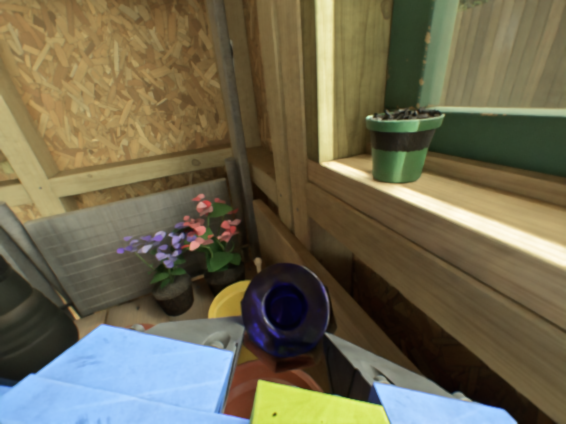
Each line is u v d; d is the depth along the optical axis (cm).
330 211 24.7
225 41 37.7
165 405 5.3
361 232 20.6
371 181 19.1
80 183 56.8
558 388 10.3
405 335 30.1
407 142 16.4
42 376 5.4
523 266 10.6
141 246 45.6
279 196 38.7
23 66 51.2
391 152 17.2
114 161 64.1
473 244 12.3
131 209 42.6
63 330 35.4
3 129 48.3
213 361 6.9
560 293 9.6
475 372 22.3
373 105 24.7
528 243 10.8
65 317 36.7
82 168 60.7
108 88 58.0
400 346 31.6
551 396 10.6
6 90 48.4
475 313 12.9
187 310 43.8
